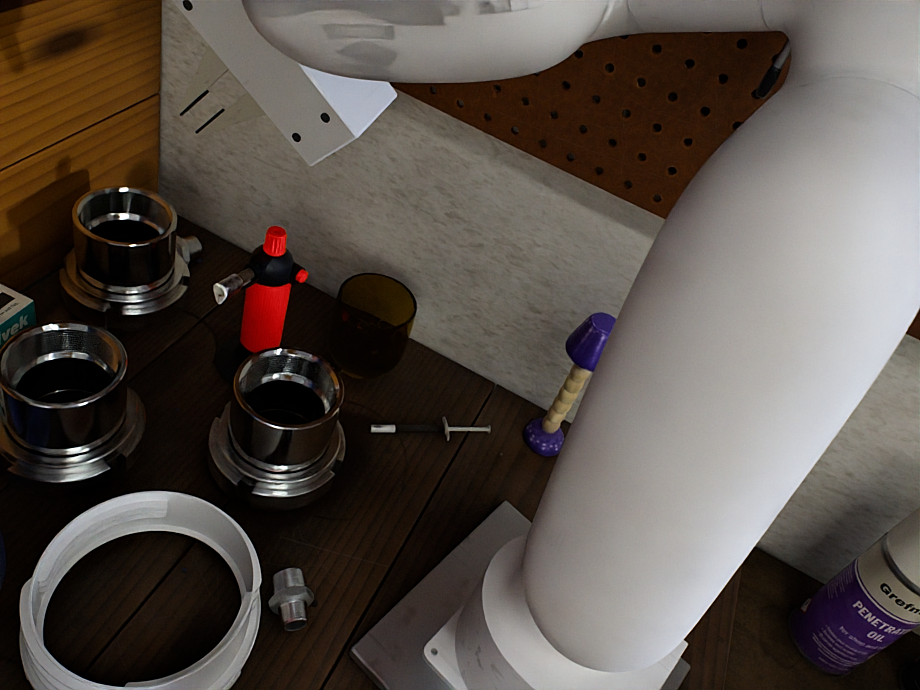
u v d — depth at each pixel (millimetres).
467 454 752
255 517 646
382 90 488
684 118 582
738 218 231
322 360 639
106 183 785
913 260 224
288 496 622
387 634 594
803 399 241
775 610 761
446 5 301
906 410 668
